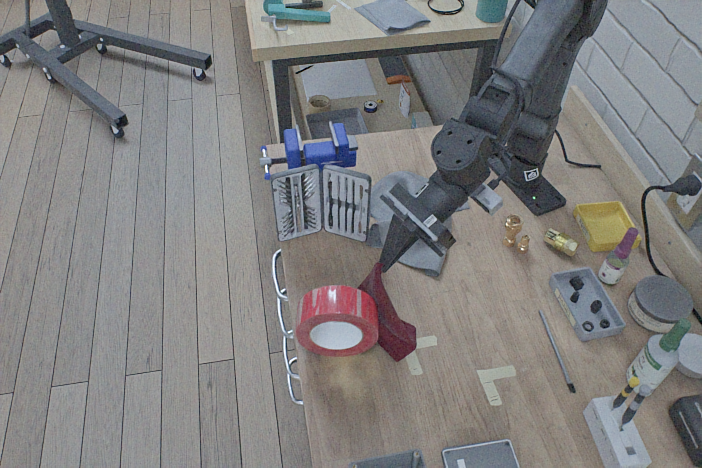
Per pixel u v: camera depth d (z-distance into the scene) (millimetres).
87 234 2300
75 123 2748
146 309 2073
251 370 1921
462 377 918
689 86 1014
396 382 912
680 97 1040
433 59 2404
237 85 2949
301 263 1064
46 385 1880
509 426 867
